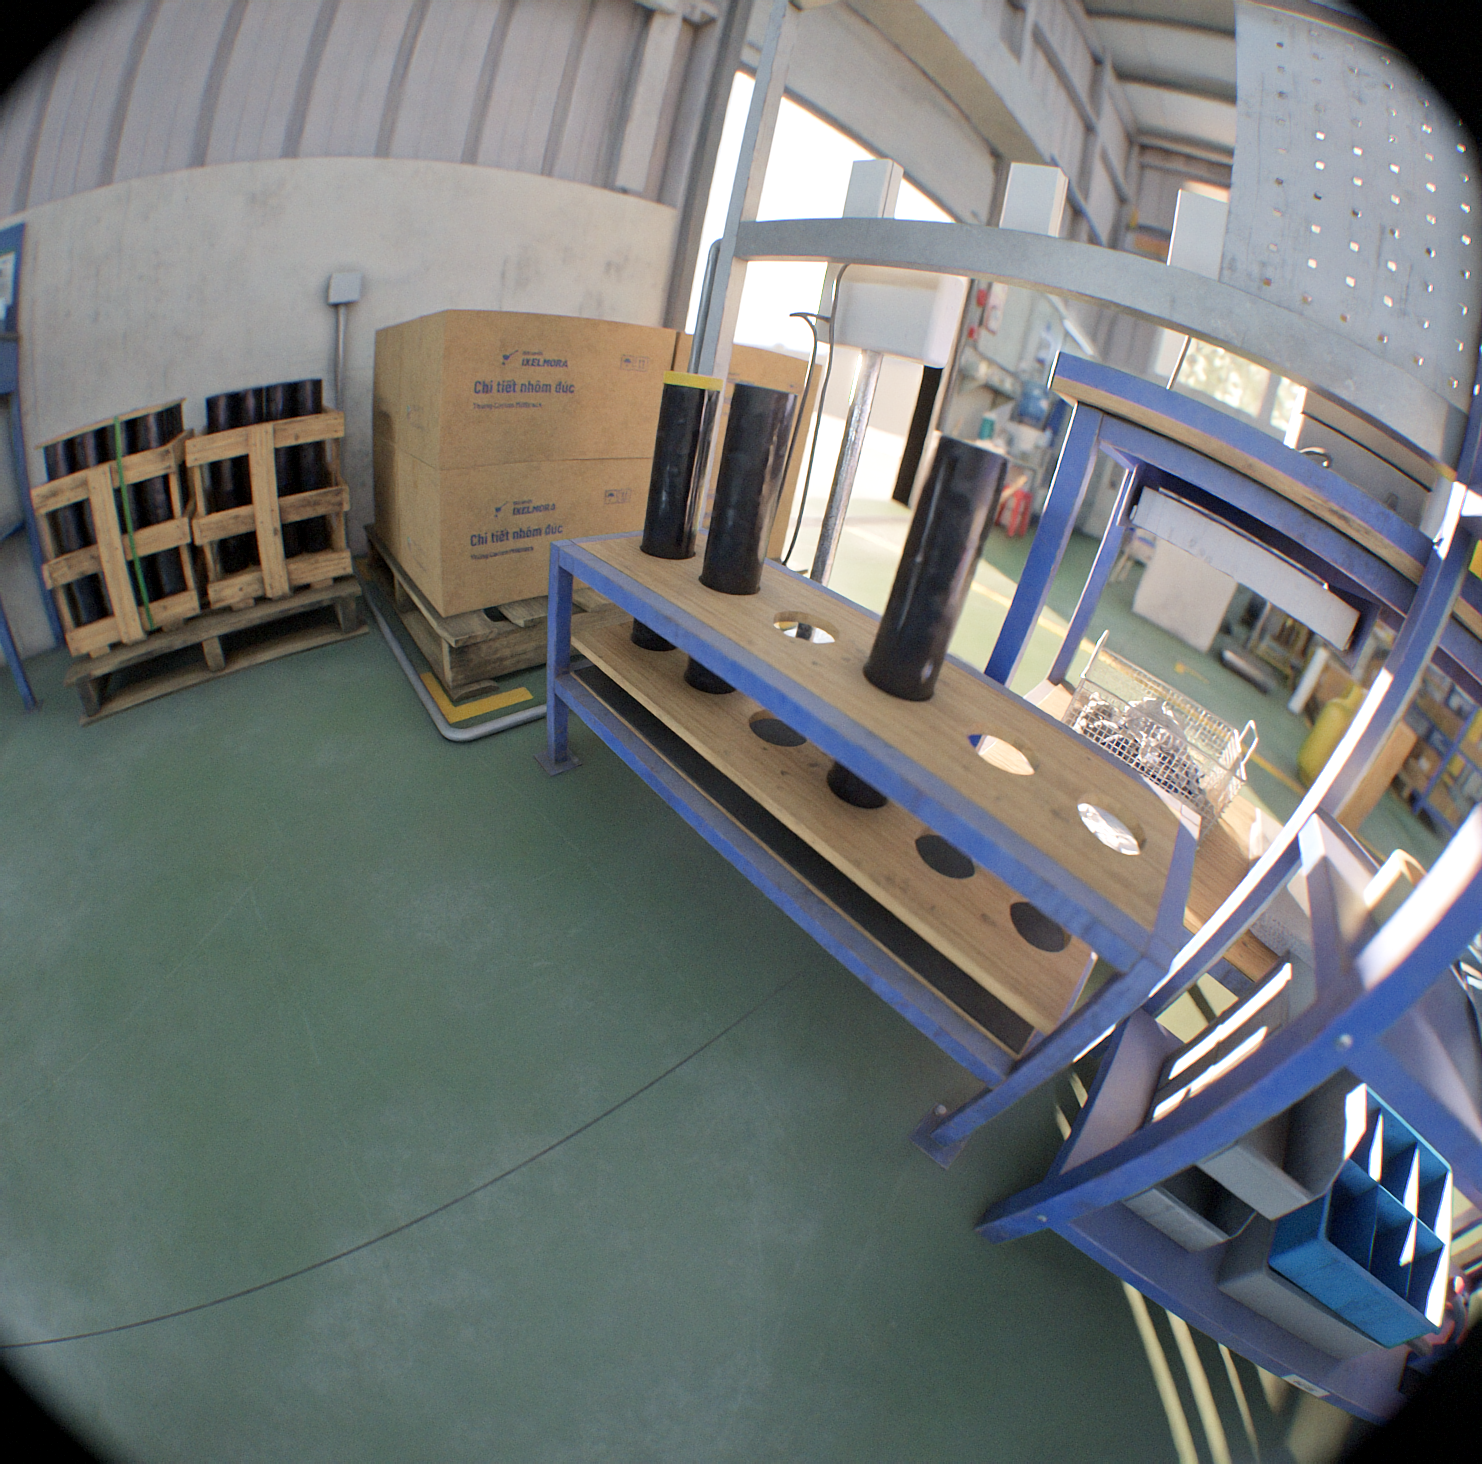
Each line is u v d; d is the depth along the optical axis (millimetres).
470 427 954
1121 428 539
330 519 1484
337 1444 149
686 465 749
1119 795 517
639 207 1625
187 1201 295
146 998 461
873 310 730
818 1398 303
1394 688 298
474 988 659
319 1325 259
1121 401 503
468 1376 272
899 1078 649
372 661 1223
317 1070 500
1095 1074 652
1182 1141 272
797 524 914
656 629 685
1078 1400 249
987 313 3395
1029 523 5434
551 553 830
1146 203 4028
